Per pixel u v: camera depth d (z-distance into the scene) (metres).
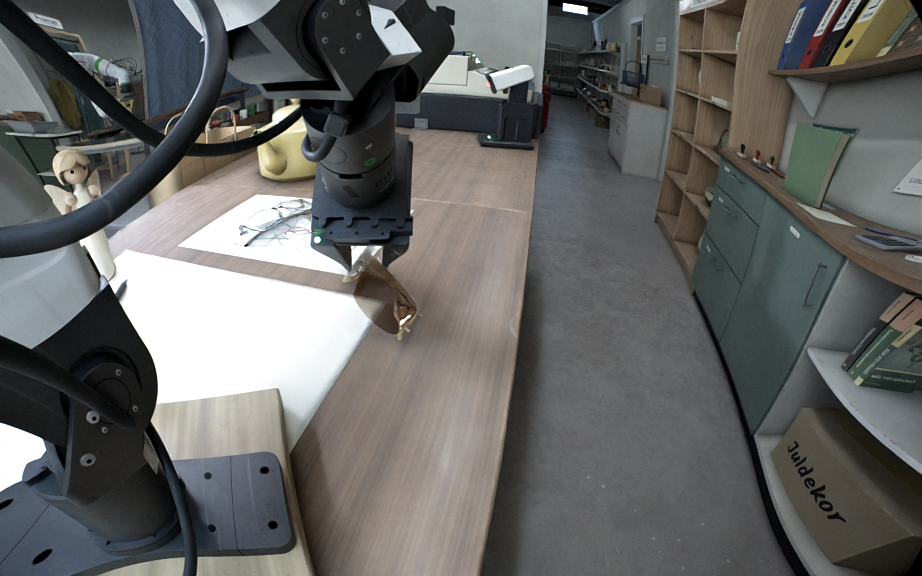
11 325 0.092
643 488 1.228
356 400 0.321
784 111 1.603
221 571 0.166
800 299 1.059
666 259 2.699
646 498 1.191
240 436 0.257
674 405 1.557
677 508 1.135
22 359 0.079
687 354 1.839
